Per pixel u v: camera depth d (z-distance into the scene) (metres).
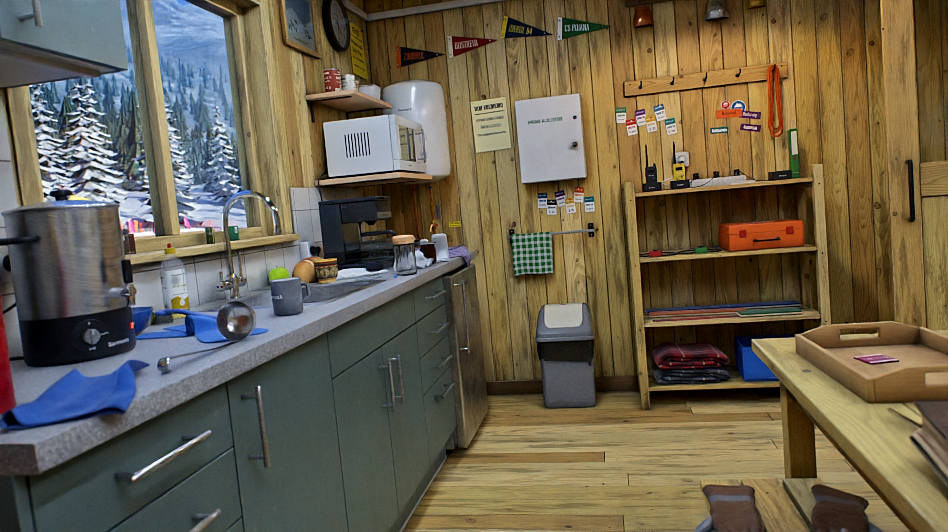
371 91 3.432
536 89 3.816
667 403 3.569
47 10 1.266
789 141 3.477
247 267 2.469
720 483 1.565
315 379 1.682
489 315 3.999
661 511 2.384
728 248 3.404
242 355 1.293
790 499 1.457
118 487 1.008
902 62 2.737
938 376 1.238
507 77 3.842
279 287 1.734
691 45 3.634
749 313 3.368
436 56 3.904
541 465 2.894
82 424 0.900
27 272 1.314
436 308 2.881
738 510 1.381
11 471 0.836
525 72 3.819
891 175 2.795
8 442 0.839
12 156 1.537
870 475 0.929
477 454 3.089
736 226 3.365
